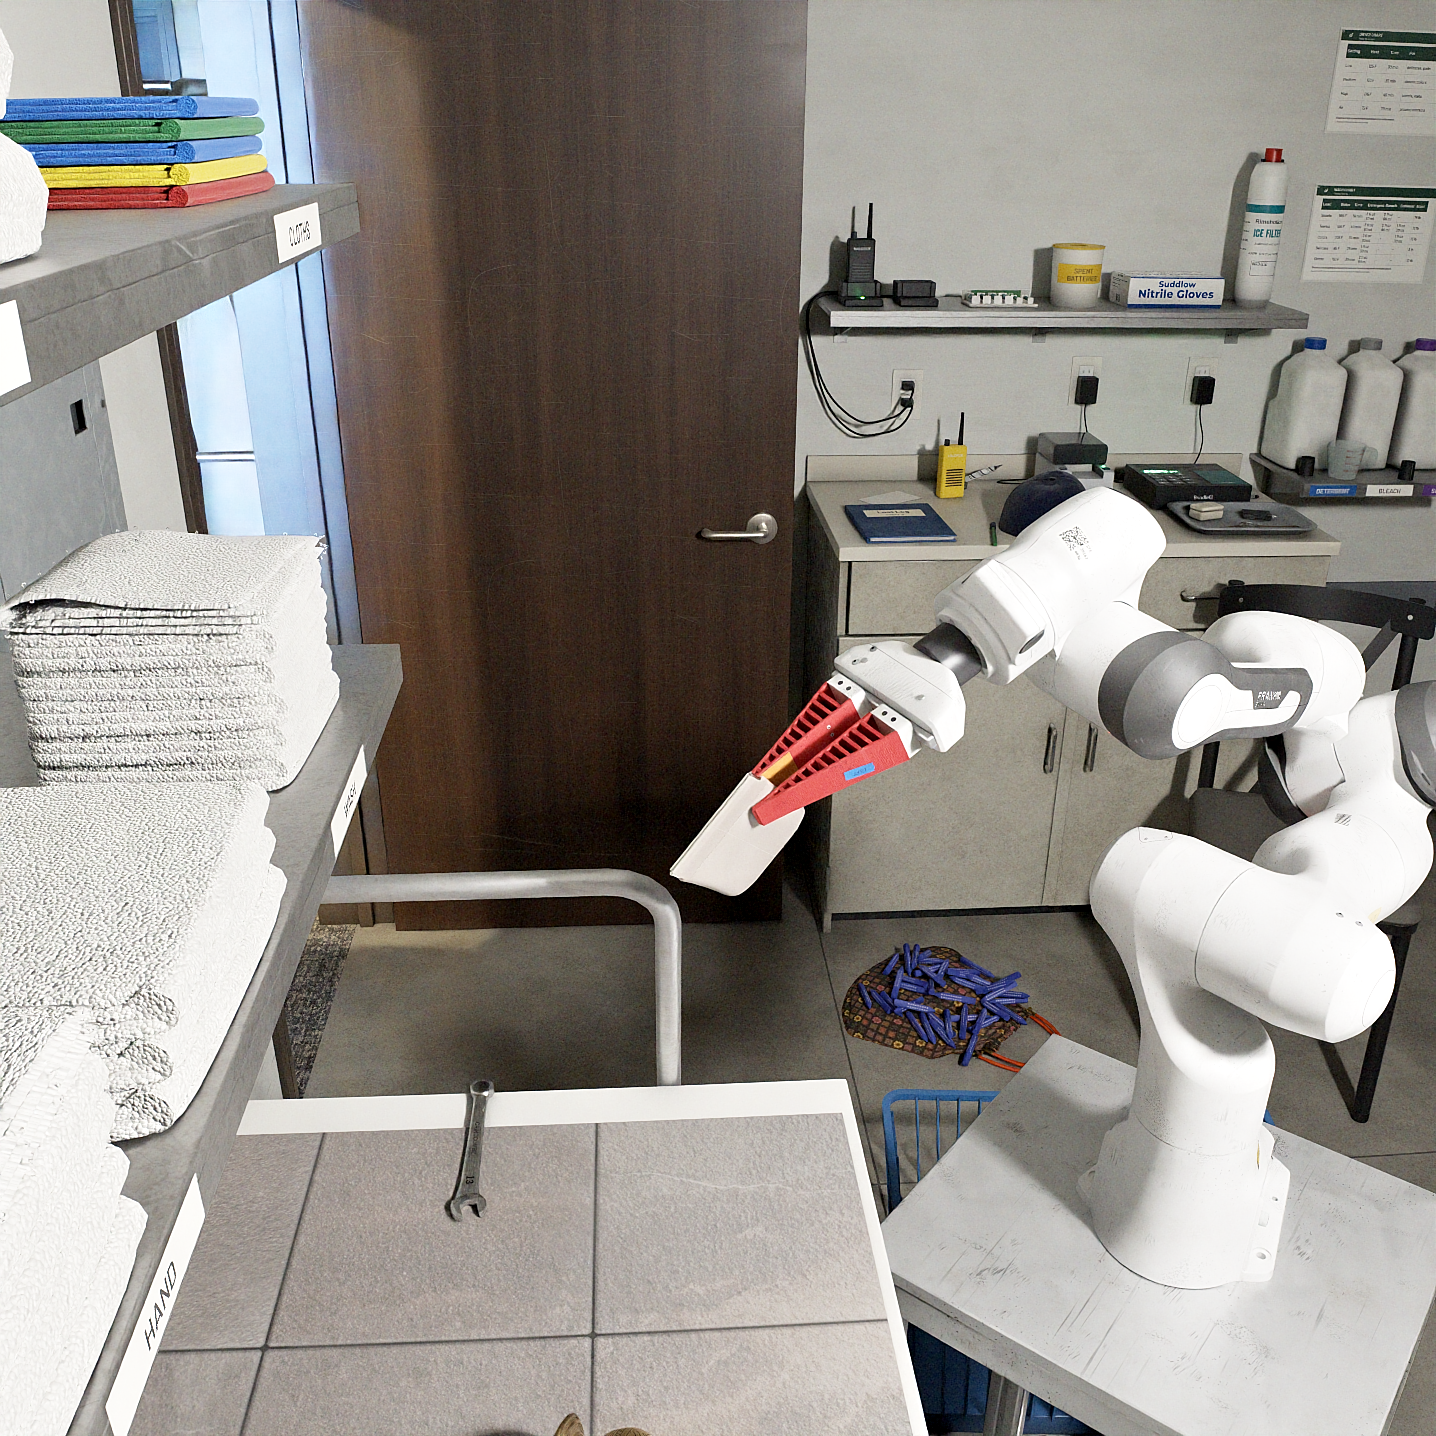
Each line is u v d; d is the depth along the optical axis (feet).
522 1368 3.164
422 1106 4.020
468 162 7.897
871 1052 8.903
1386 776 4.029
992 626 3.261
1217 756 9.134
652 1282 3.406
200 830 2.127
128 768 2.677
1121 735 3.373
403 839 9.787
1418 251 9.920
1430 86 9.427
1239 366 10.215
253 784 2.279
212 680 2.602
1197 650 3.298
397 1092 8.506
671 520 8.903
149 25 13.811
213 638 2.572
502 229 8.069
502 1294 3.366
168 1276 1.640
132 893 1.954
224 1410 3.044
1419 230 9.855
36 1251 1.351
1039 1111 4.518
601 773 9.660
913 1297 3.883
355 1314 3.302
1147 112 9.399
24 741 2.913
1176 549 8.958
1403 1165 7.922
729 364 8.496
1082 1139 4.393
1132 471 10.045
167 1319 1.630
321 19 7.524
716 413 8.622
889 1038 9.002
